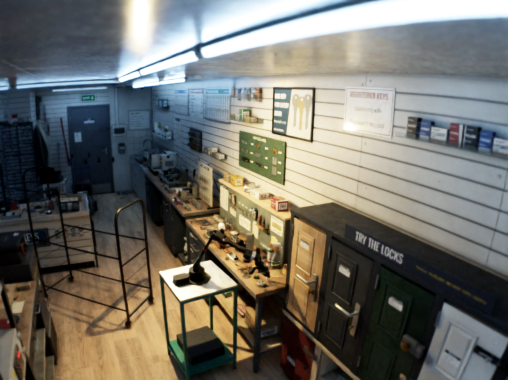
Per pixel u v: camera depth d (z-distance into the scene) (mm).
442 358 1334
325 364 2258
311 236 2197
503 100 1329
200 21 755
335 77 2371
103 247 5109
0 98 6240
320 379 2290
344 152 2392
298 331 2448
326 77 2457
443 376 1327
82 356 2838
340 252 1955
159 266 4633
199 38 1011
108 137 7558
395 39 836
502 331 1097
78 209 4227
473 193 1541
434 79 1662
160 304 3771
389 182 2052
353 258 1859
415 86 1782
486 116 1425
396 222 2030
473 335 1193
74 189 6353
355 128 2258
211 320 3136
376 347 1723
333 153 2499
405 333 1542
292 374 2580
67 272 4299
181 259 4646
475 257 1550
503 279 1386
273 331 2907
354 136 2284
